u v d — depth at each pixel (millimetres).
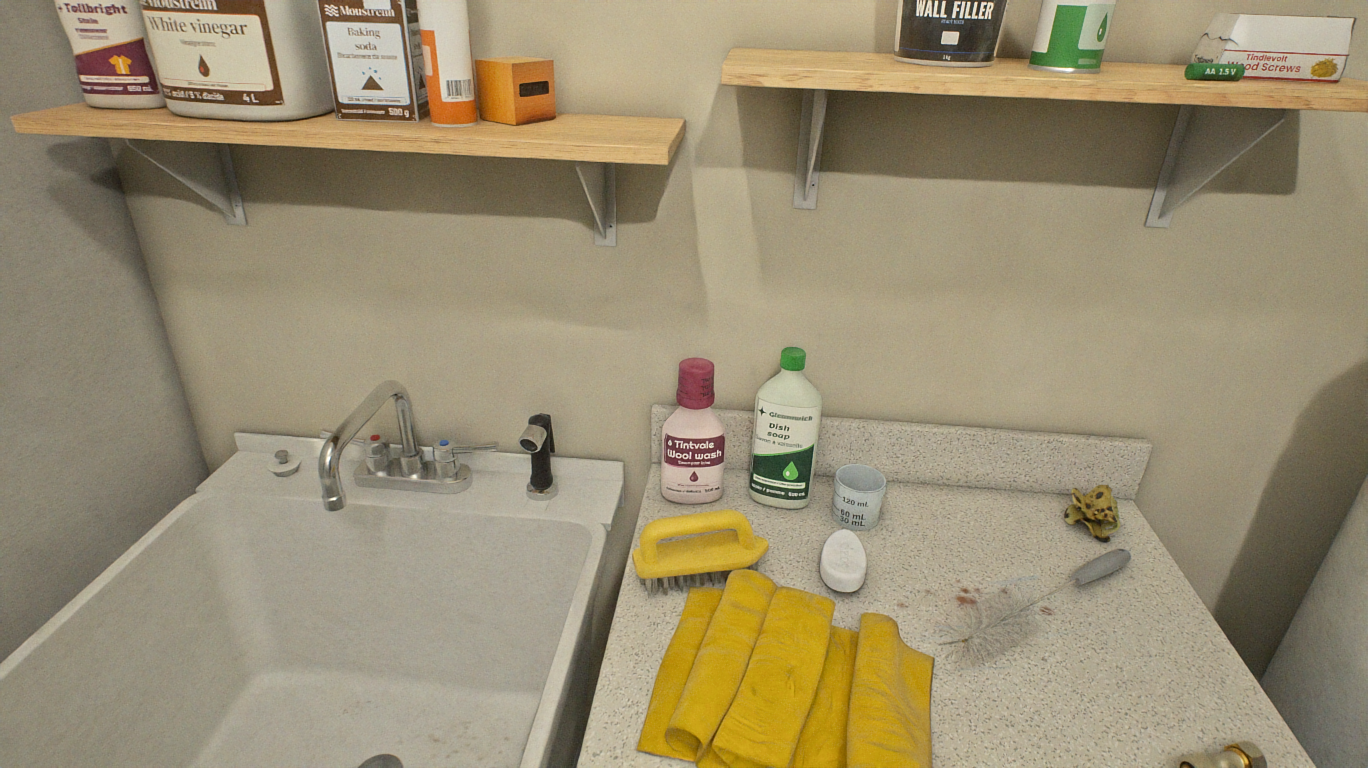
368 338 1124
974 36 751
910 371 1068
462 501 1126
